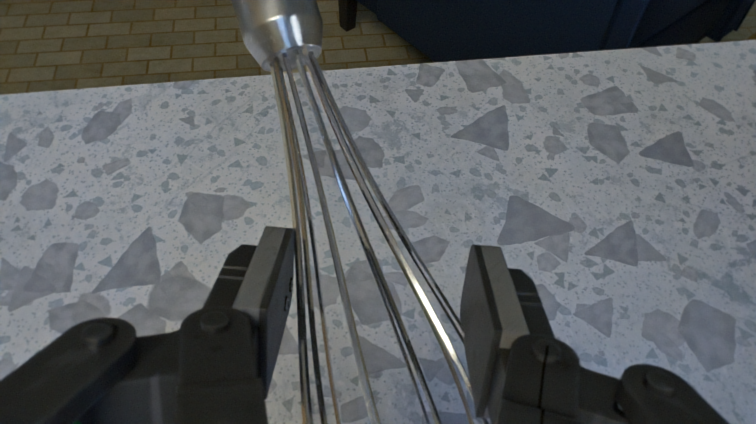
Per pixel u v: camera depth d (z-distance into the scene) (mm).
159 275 371
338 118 156
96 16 1663
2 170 414
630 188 429
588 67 506
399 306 365
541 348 109
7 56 1551
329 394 331
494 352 120
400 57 1614
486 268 138
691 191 430
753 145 460
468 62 503
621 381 106
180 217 397
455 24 1272
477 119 464
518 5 1117
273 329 128
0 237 382
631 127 466
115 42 1601
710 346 358
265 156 432
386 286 137
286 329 353
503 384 108
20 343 341
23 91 1477
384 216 405
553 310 368
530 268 385
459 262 386
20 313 352
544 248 395
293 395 330
